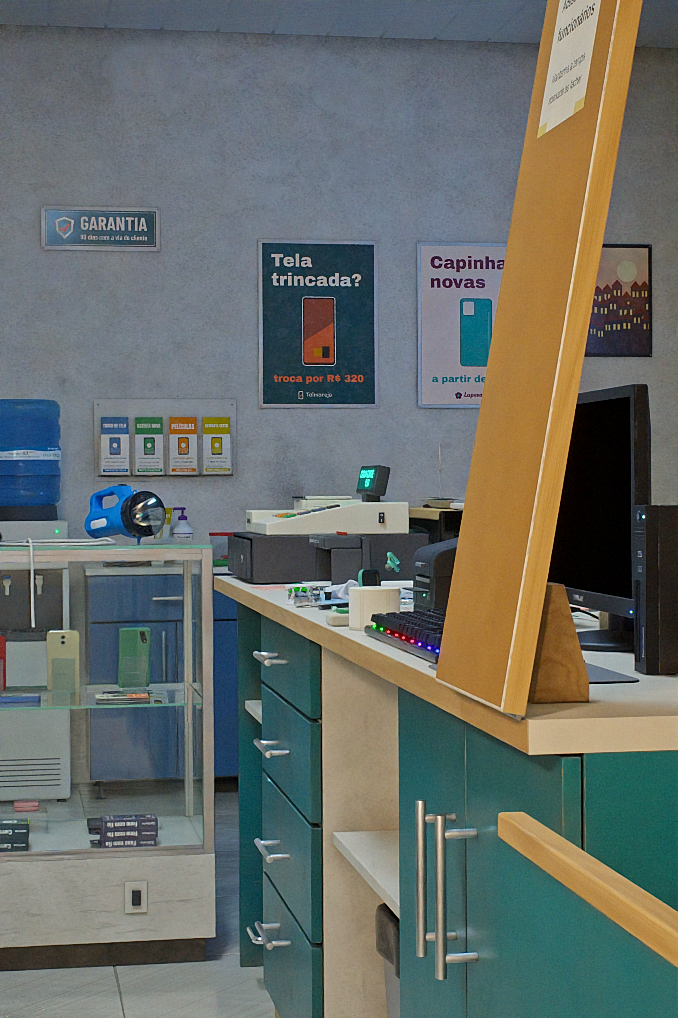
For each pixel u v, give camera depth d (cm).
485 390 183.7
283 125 684.0
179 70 677.2
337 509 380.4
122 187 674.1
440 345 694.2
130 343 675.2
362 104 689.1
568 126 169.4
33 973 411.6
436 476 695.5
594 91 162.7
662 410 710.6
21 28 667.2
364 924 301.0
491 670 164.1
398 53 691.2
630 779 161.0
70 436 671.8
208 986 400.2
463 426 697.1
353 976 300.8
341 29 677.1
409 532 396.3
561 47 176.7
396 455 692.7
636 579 198.1
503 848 157.9
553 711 165.2
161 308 677.0
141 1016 378.0
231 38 680.4
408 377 693.2
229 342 681.4
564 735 160.0
